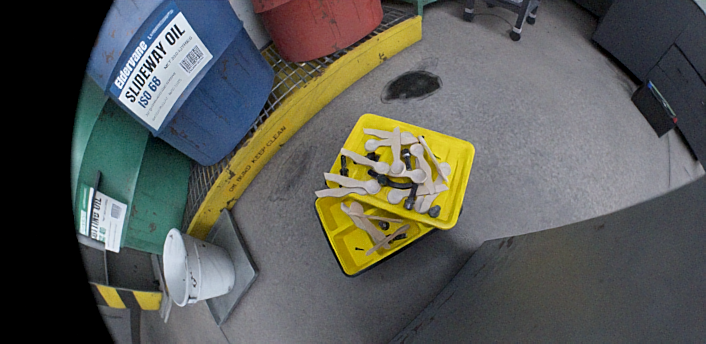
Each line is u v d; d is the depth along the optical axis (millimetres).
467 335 179
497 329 146
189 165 507
